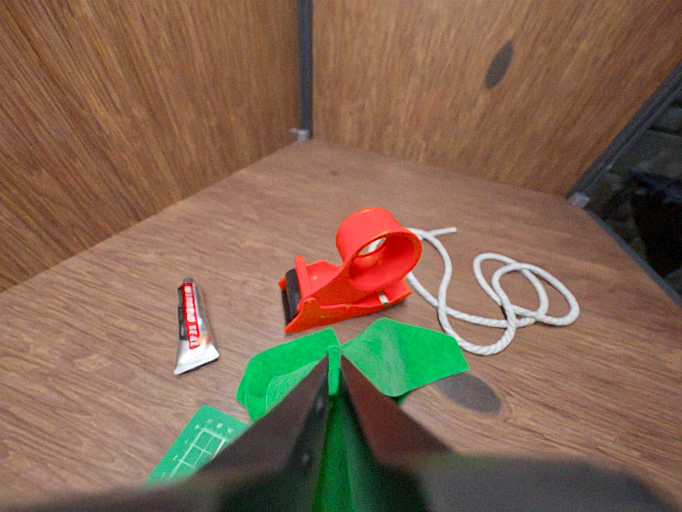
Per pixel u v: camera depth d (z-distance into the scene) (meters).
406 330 0.264
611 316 0.341
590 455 0.209
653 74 0.488
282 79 0.588
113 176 0.312
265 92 0.543
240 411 0.199
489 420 0.219
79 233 0.296
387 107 0.665
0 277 0.246
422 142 0.696
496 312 0.318
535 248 0.452
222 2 0.386
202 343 0.222
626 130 0.538
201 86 0.392
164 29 0.320
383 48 0.586
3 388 0.191
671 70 0.479
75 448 0.171
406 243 0.244
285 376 0.129
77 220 0.290
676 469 0.210
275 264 0.331
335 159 0.667
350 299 0.252
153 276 0.290
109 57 0.276
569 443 0.214
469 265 0.387
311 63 0.644
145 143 0.337
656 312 0.360
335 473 0.108
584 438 0.219
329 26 0.591
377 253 0.284
